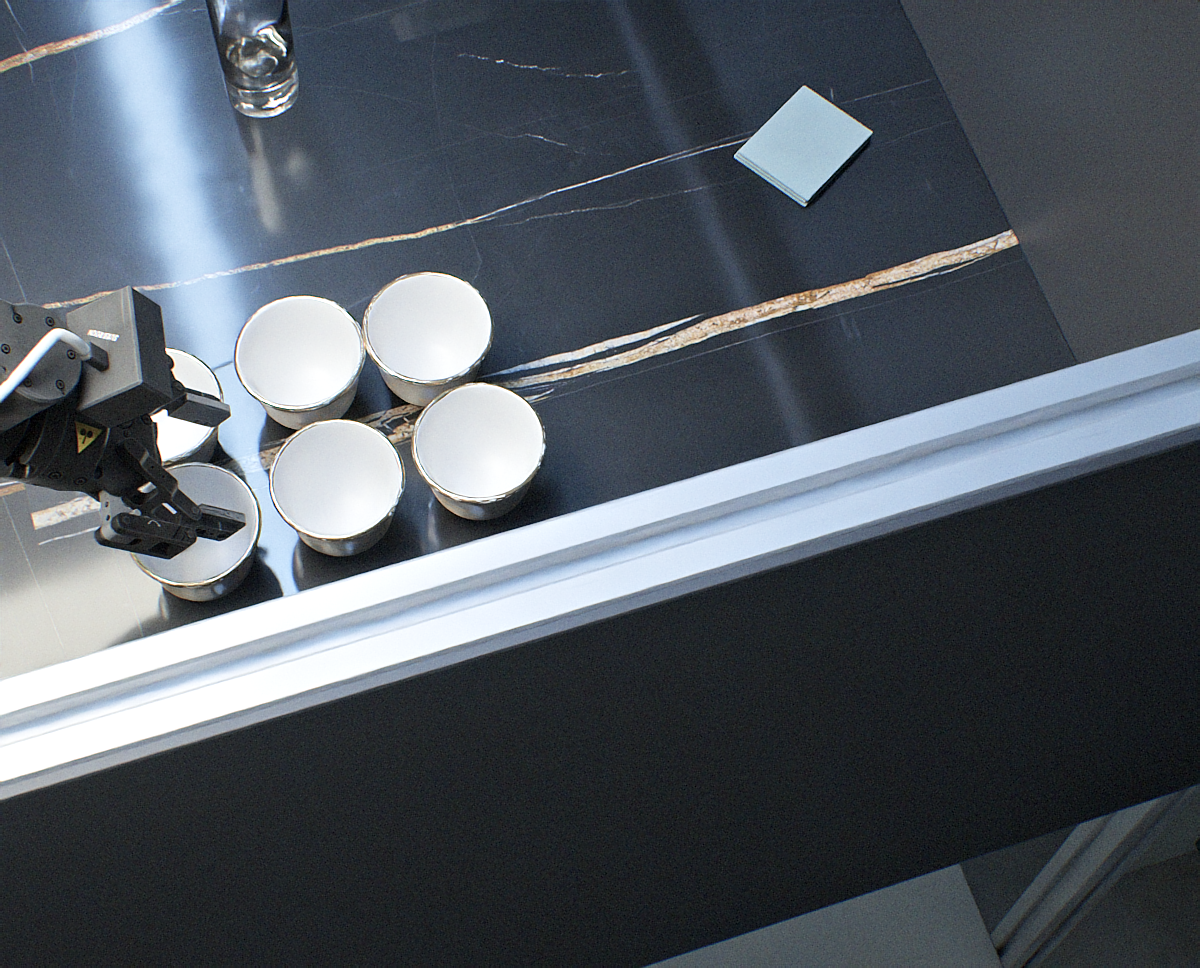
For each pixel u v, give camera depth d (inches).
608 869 43.49
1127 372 32.79
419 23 65.79
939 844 51.68
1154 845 82.53
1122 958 87.76
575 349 60.84
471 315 58.88
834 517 31.61
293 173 63.28
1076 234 58.53
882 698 38.98
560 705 33.50
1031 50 57.99
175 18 65.70
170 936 37.72
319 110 64.29
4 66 64.78
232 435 59.42
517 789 36.67
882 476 32.32
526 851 40.31
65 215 62.48
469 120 64.24
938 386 60.54
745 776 40.64
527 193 63.13
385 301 58.40
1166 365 32.86
